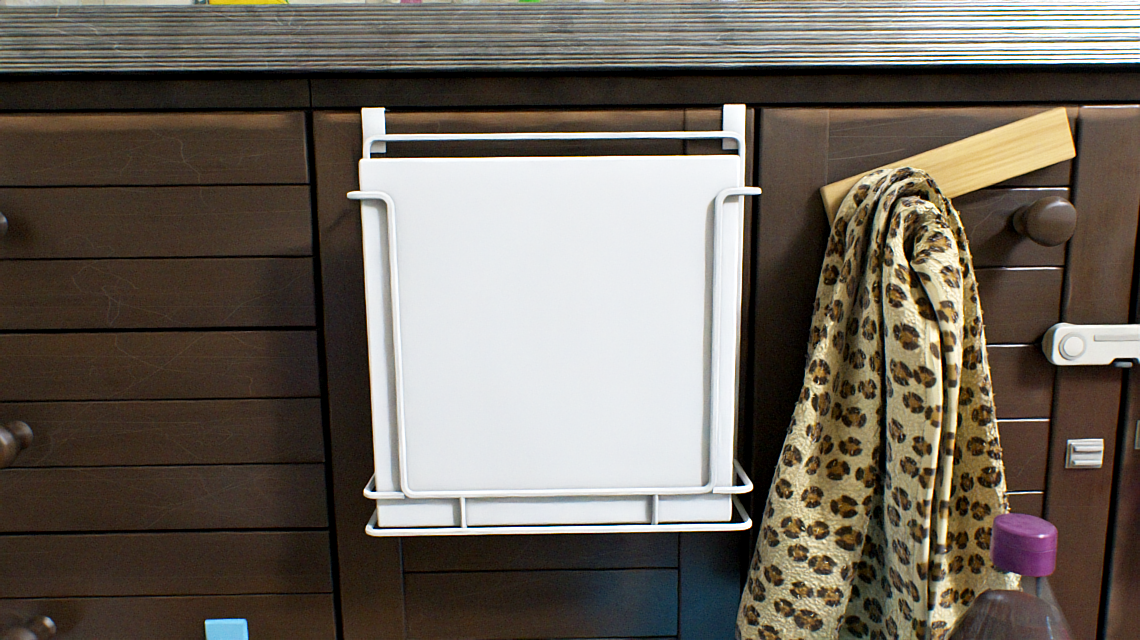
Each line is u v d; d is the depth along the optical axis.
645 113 0.603
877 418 0.554
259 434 0.633
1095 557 0.661
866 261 0.571
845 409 0.579
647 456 0.578
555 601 0.663
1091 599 0.667
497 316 0.560
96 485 0.637
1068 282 0.625
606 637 0.672
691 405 0.573
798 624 0.574
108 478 0.636
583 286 0.557
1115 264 0.623
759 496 0.648
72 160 0.597
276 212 0.606
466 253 0.552
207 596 0.654
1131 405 0.641
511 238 0.551
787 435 0.577
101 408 0.628
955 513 0.599
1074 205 0.616
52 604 0.652
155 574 0.650
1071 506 0.654
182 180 0.601
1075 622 0.670
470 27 0.564
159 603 0.654
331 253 0.611
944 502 0.522
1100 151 0.609
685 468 0.580
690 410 0.573
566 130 0.604
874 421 0.556
